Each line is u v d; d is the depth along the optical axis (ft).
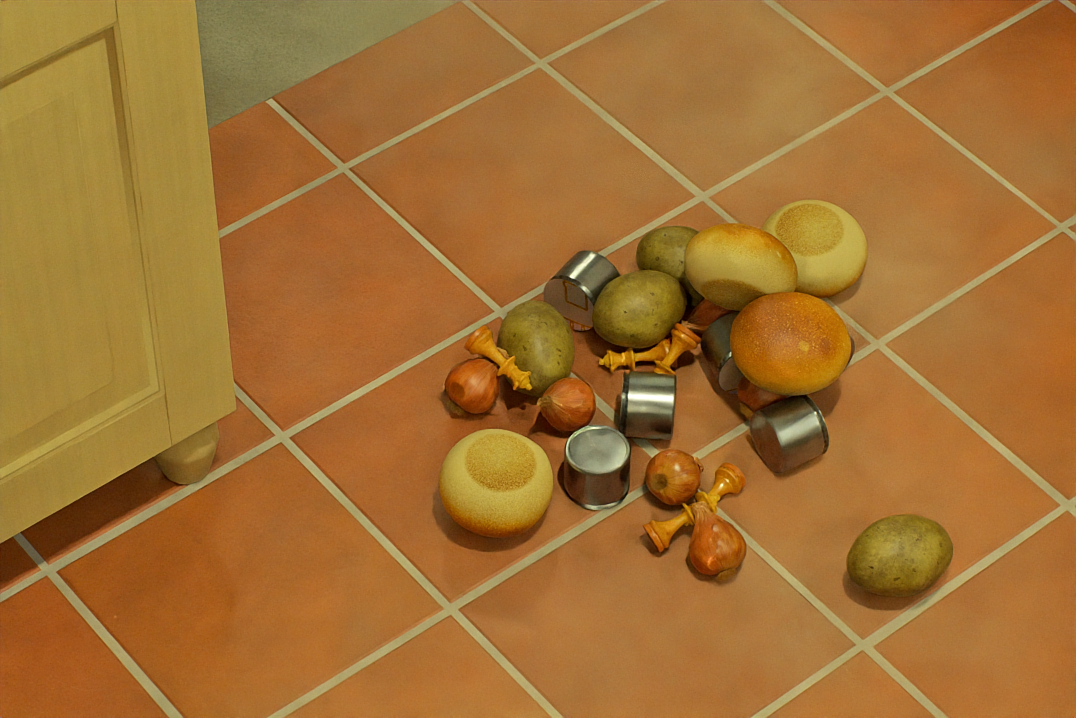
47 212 7.522
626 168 9.693
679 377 9.060
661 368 8.971
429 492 8.741
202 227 7.954
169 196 7.789
